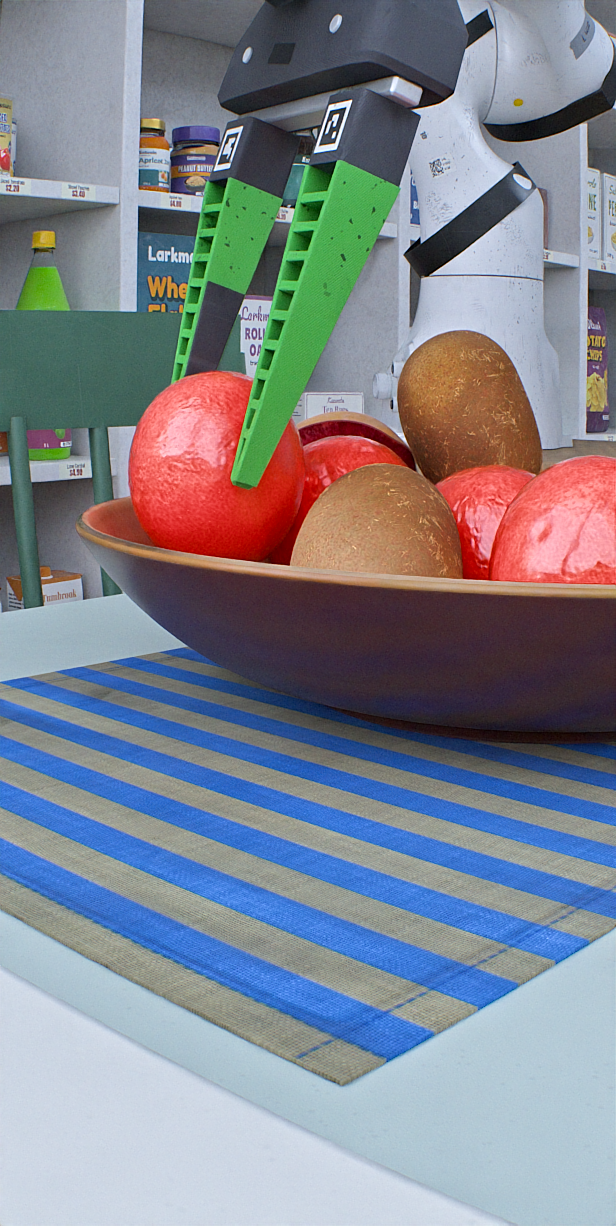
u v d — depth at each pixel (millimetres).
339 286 372
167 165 1760
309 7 391
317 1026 196
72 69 1710
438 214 1102
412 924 235
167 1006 204
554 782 318
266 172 436
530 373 1112
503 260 1090
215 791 310
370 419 473
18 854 266
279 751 344
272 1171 113
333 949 224
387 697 318
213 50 2148
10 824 283
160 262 1773
